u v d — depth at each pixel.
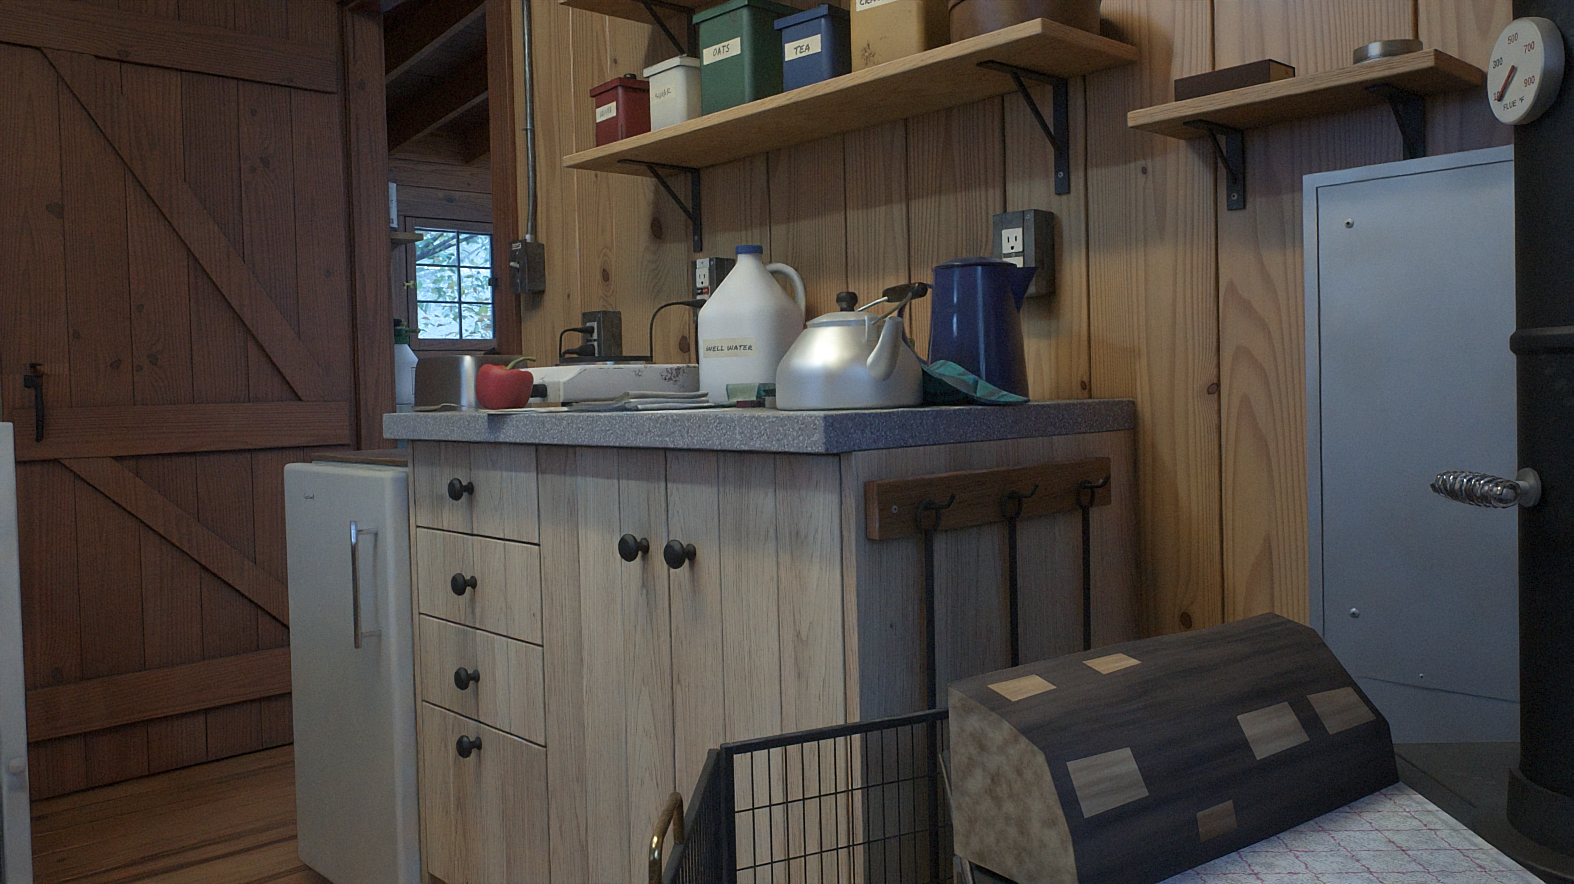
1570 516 0.702
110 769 2.920
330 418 3.280
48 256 2.828
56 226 2.839
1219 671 0.803
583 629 1.594
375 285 3.414
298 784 2.312
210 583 3.081
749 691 1.347
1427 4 1.291
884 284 1.886
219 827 2.624
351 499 2.078
